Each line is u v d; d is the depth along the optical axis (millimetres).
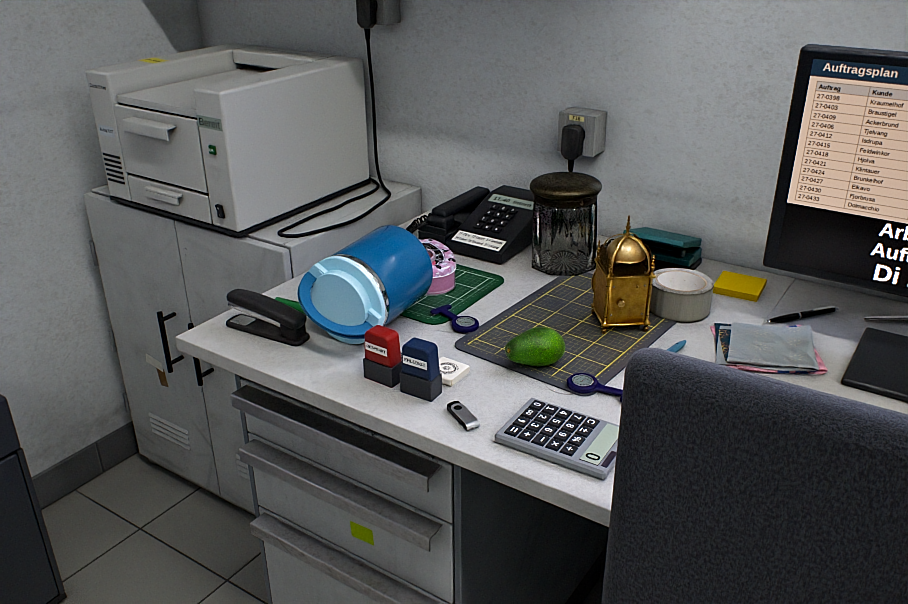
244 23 1981
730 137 1436
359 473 1214
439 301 1380
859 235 1141
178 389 1934
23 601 1676
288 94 1601
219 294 1700
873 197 1112
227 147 1509
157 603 1760
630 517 787
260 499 1397
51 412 1987
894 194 1096
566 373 1170
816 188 1149
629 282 1241
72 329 1979
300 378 1167
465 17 1639
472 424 1049
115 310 1958
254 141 1557
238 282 1649
